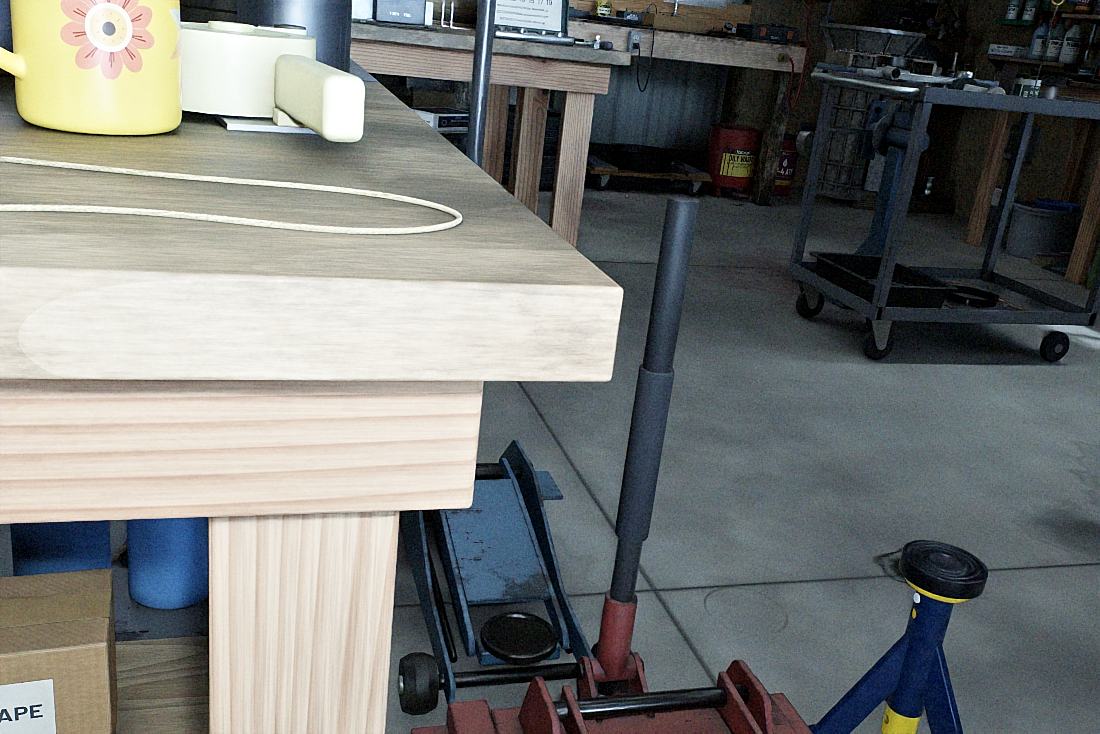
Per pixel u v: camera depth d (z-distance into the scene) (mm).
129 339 312
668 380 1155
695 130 6552
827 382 2972
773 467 2343
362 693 513
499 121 3944
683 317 3463
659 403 1160
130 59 521
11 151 463
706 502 2132
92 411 386
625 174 5753
